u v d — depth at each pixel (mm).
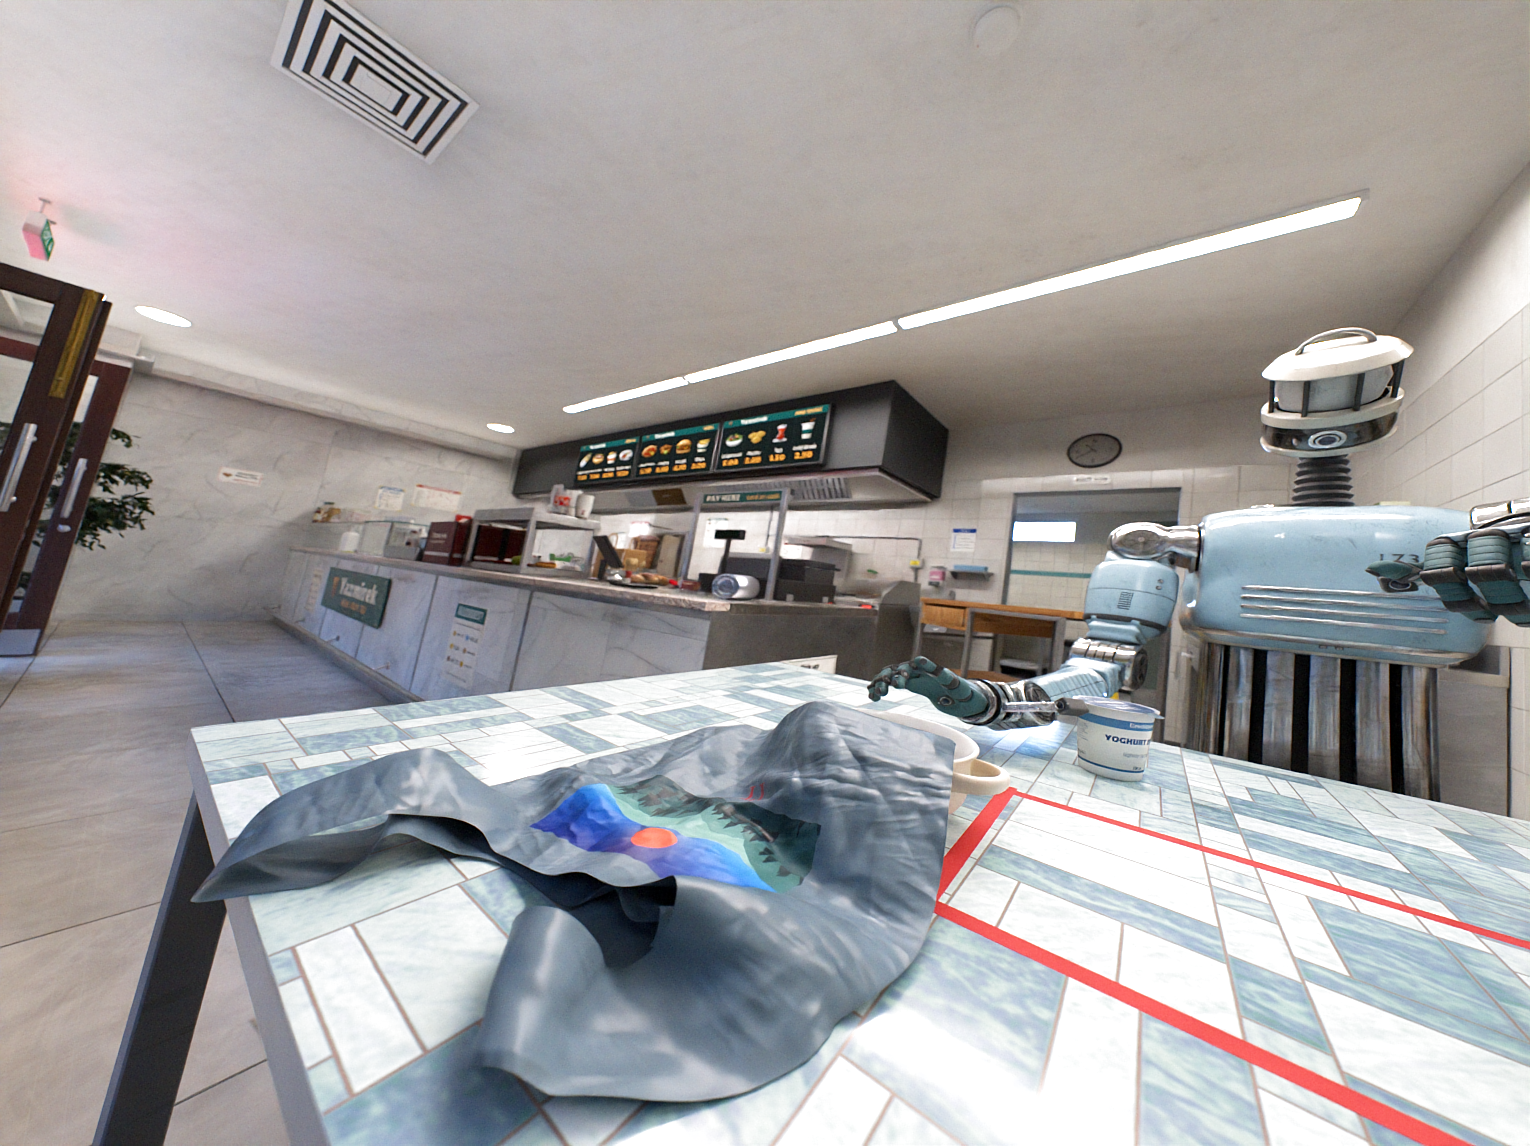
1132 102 1303
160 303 3009
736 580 1490
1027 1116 158
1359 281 1877
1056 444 3445
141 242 2379
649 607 1391
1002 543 3533
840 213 1781
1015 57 1222
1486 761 1272
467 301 2644
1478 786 1272
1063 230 1763
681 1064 163
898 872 260
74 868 1059
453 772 298
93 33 1380
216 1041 727
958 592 3651
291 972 186
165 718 1937
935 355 2752
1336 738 671
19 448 1755
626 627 1439
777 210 1795
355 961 193
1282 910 289
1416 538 638
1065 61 1221
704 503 2011
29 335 3180
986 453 3722
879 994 201
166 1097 379
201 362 3996
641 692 668
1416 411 1877
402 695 2091
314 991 179
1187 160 1452
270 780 330
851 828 287
